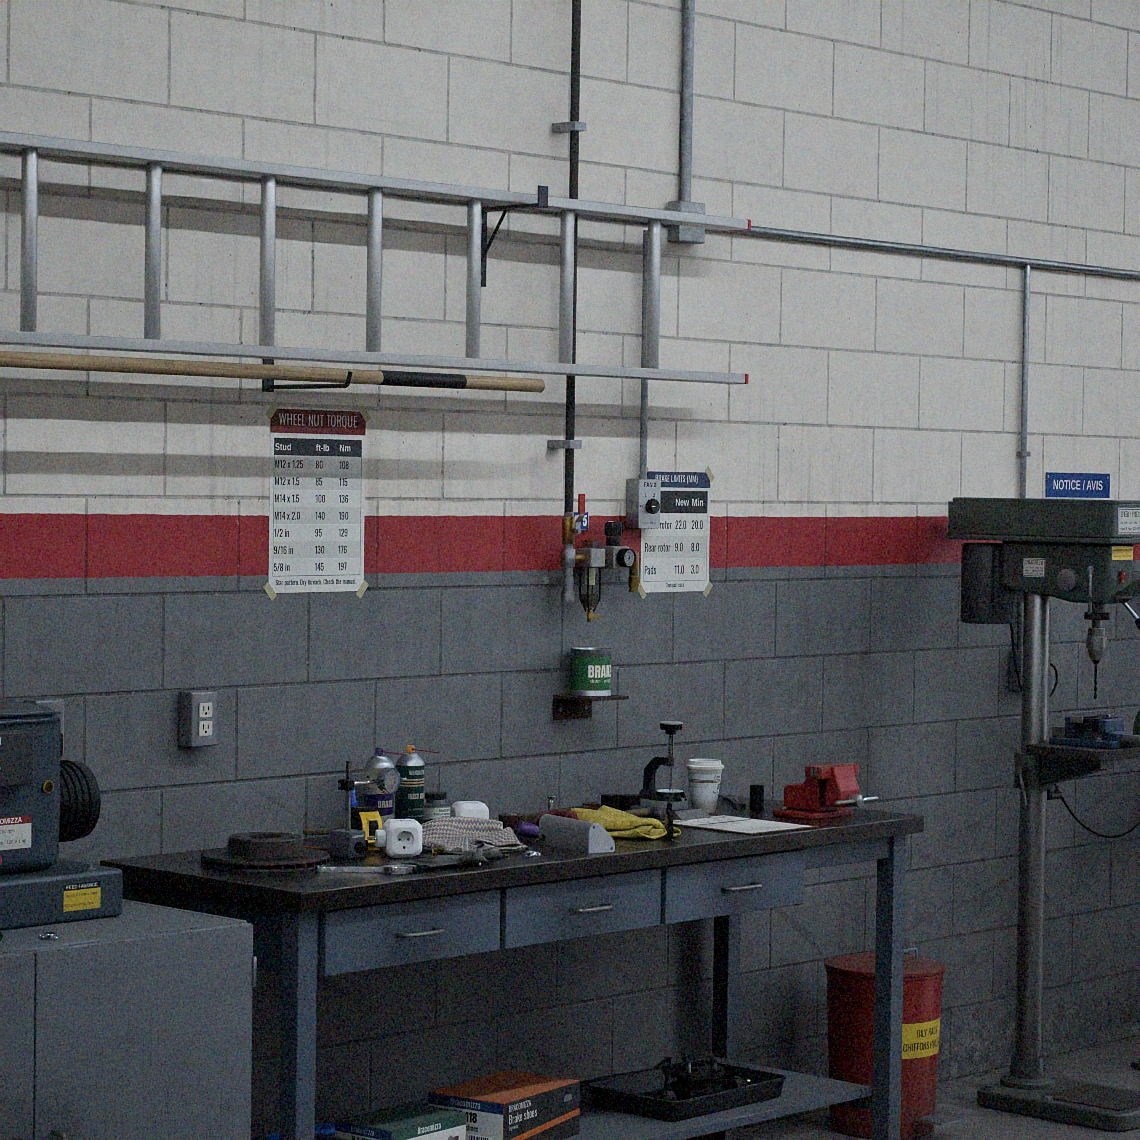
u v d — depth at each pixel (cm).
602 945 713.2
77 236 590.6
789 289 758.3
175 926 537.4
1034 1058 788.8
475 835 636.8
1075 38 851.5
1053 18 842.9
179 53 608.3
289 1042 562.1
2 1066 504.0
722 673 743.4
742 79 741.8
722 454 740.7
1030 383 840.2
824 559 772.6
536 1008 696.8
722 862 650.4
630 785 718.9
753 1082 696.5
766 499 754.1
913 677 803.2
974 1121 768.6
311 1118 563.9
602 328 706.3
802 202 761.1
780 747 761.5
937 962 757.6
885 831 690.3
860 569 784.2
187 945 533.4
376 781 617.5
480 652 679.1
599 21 702.1
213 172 613.4
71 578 592.2
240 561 624.8
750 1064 728.5
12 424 580.3
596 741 709.3
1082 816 867.1
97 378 595.4
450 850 615.5
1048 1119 771.7
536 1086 640.0
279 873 582.1
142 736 606.8
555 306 693.9
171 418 609.8
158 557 608.4
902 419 795.8
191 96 611.0
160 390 607.4
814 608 770.2
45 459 586.5
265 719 631.4
